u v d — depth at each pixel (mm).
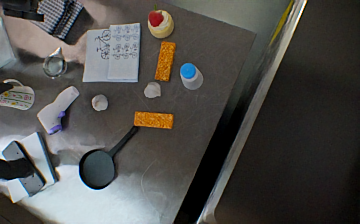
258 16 1414
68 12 655
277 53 514
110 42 642
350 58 479
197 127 590
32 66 710
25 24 730
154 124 598
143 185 607
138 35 626
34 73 706
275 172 492
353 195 458
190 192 1415
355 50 478
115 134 634
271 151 497
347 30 484
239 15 1439
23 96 661
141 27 643
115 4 667
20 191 667
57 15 635
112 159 616
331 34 490
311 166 478
